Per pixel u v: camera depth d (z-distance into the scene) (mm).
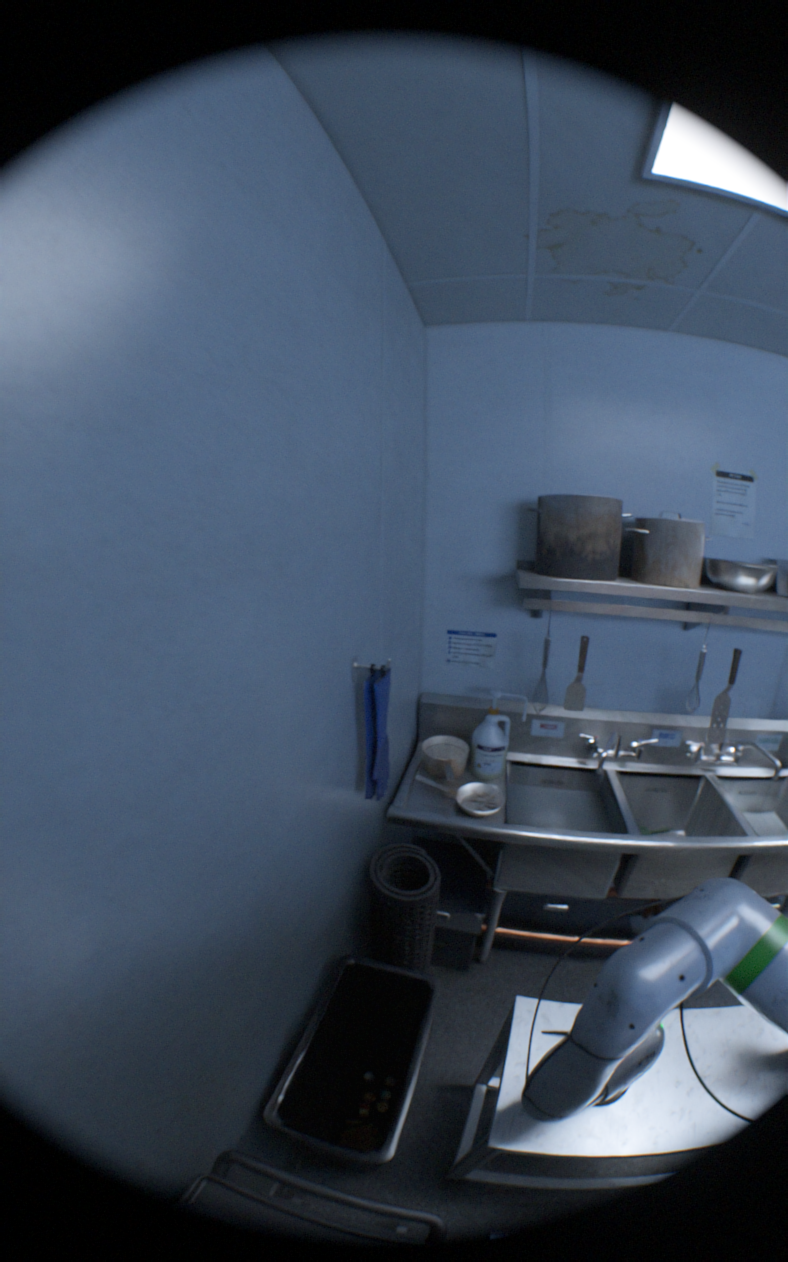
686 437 1267
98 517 302
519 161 535
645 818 1576
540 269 975
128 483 328
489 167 571
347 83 337
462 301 1238
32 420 221
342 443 800
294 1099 575
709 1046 499
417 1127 816
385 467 1103
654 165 415
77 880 280
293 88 332
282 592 632
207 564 455
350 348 779
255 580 556
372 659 1128
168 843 404
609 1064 319
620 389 1303
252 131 313
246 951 552
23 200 129
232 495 484
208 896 470
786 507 1181
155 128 190
